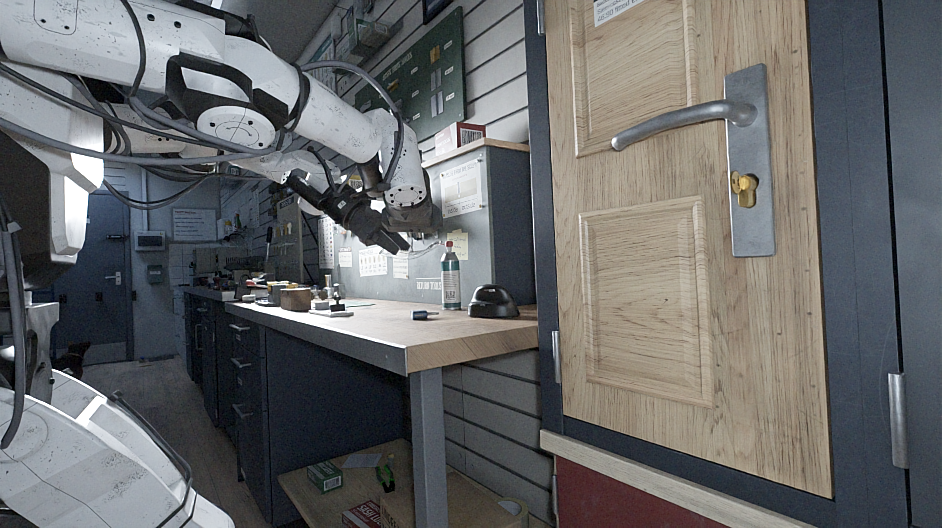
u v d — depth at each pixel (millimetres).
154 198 5561
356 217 978
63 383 617
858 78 403
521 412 1353
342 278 1969
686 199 528
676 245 539
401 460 1677
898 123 383
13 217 479
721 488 513
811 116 434
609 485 637
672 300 545
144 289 5466
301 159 990
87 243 5164
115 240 5318
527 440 1328
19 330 445
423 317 983
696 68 517
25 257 495
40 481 497
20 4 371
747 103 463
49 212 512
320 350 1708
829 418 433
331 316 1112
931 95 367
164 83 449
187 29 437
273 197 3470
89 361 5134
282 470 1610
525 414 1334
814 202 432
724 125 496
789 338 452
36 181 495
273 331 1610
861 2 400
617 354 610
